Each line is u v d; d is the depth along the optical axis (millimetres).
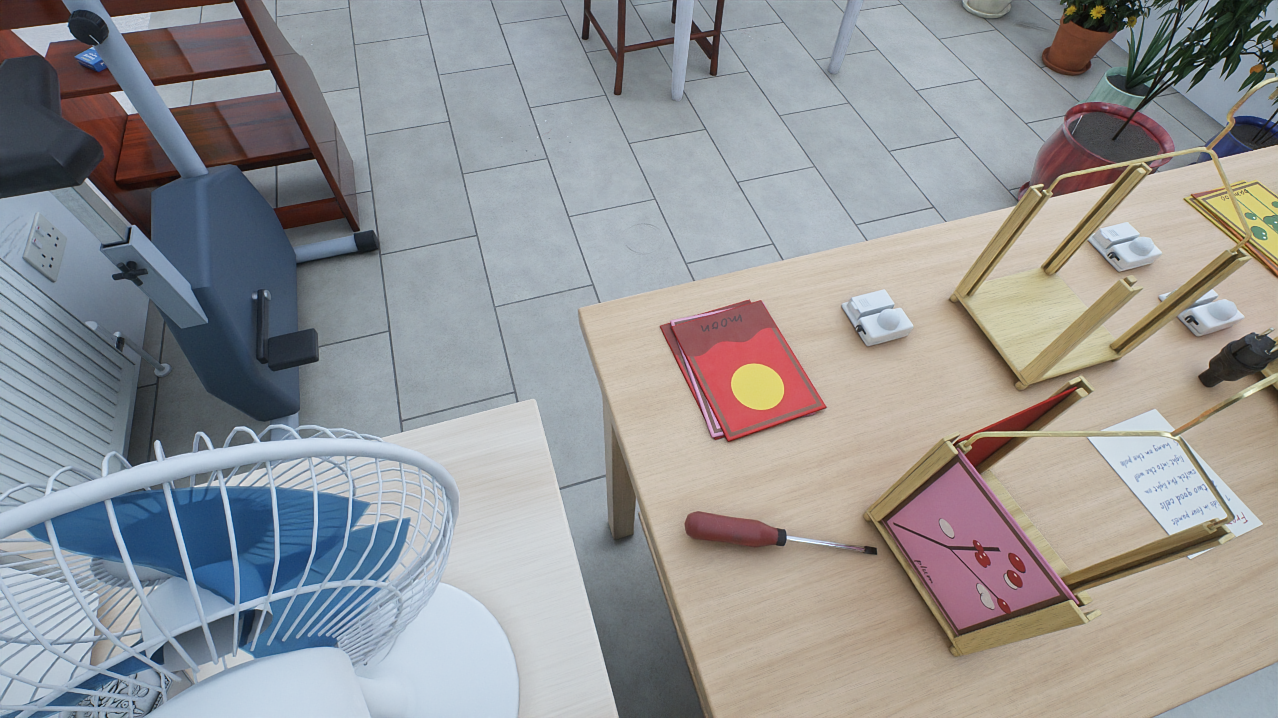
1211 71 2332
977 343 763
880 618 584
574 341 1714
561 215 1981
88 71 1421
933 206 2052
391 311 1753
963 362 747
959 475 483
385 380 1629
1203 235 878
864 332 750
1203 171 955
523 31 2561
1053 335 748
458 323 1737
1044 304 774
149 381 1608
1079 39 2378
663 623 1320
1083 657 570
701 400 703
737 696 545
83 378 1269
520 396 1614
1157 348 766
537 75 2394
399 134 2178
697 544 617
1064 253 769
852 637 574
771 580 600
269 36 1448
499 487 623
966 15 2729
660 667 1274
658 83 2387
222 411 1566
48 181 784
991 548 476
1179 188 932
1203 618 592
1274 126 1957
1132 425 704
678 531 624
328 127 1840
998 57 2553
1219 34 1399
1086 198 914
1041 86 2447
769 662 560
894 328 741
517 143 2169
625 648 1292
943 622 565
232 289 1255
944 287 811
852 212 2026
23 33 2453
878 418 701
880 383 727
